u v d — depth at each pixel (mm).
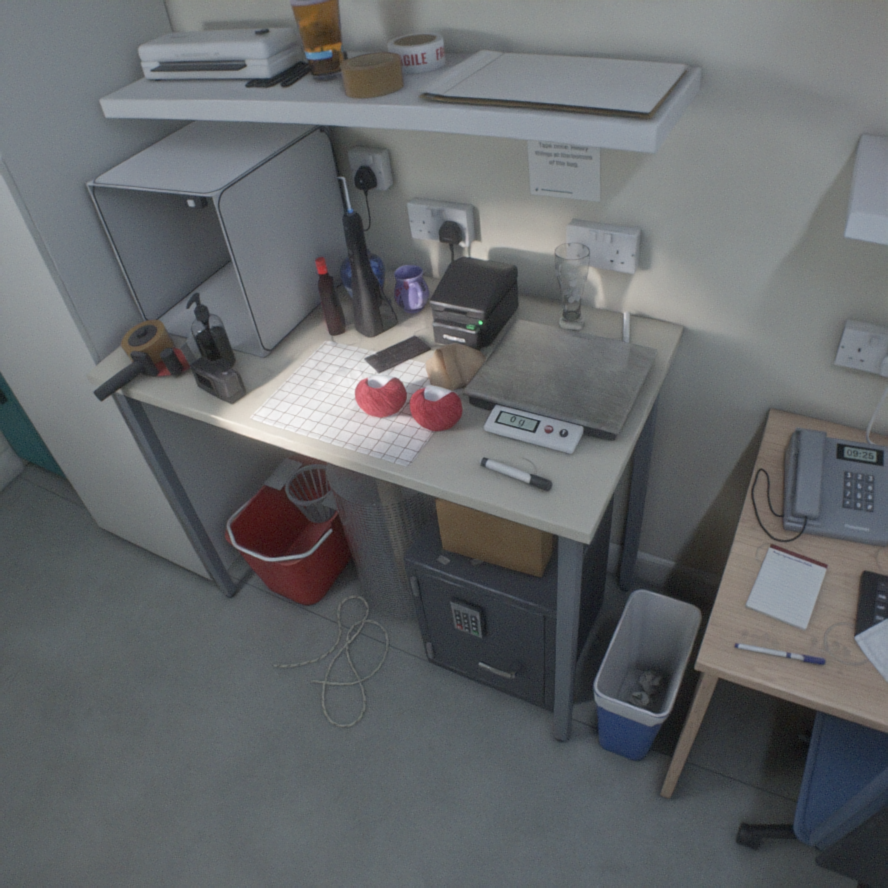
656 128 949
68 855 1675
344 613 2140
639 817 1623
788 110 1106
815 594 1163
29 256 1466
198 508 2108
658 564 2016
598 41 1176
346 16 1355
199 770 1820
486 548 1588
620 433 1272
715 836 1567
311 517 2222
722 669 1098
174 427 1936
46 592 2307
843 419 1439
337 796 1741
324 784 1767
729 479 1701
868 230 899
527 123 1033
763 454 1413
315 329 1611
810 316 1328
